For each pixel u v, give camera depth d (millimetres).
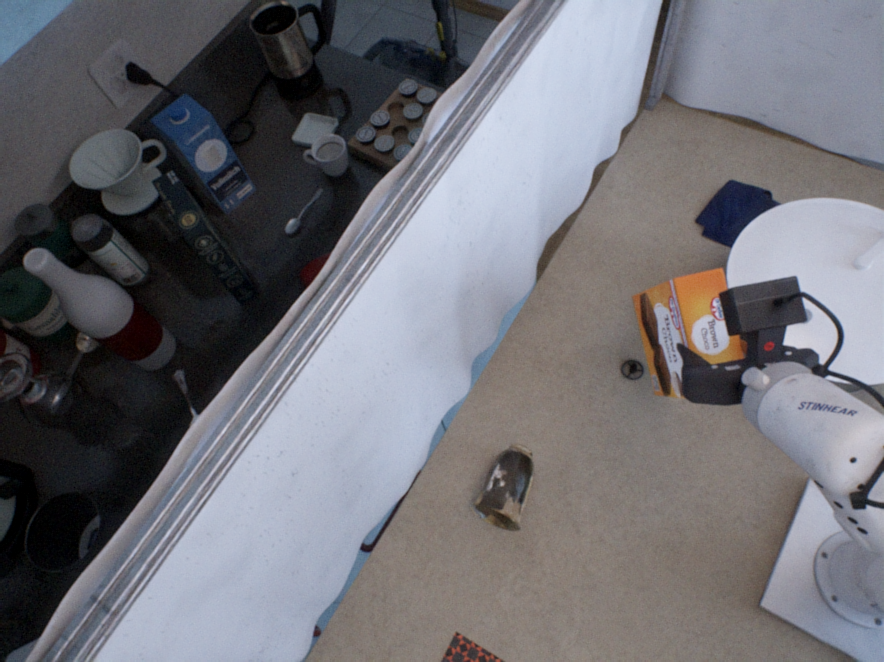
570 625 891
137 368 1021
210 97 1223
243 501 569
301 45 1148
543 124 824
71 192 1067
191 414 974
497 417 1033
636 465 973
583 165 1083
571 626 890
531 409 1031
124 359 1031
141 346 947
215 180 1069
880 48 980
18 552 912
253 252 1091
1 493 888
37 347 1062
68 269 814
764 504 927
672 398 1011
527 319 1101
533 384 1049
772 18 1042
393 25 2648
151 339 958
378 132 1142
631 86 1160
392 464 876
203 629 607
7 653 856
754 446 964
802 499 910
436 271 709
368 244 511
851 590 807
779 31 1056
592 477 973
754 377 591
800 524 896
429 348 829
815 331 844
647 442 986
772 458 953
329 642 919
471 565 941
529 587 918
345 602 940
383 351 685
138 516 442
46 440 986
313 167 1157
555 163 982
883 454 494
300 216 1102
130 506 923
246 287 1023
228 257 949
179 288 1078
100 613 408
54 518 855
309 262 1068
